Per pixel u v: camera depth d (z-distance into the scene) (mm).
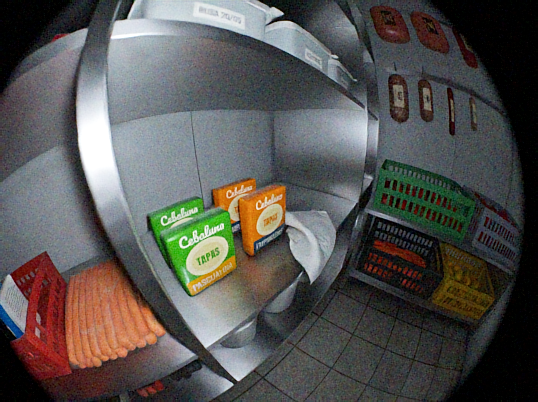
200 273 291
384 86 610
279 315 606
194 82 207
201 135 578
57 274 231
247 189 462
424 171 579
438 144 493
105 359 131
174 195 577
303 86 266
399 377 256
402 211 509
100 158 71
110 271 292
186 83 204
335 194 688
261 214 369
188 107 418
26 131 59
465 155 351
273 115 766
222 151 663
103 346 135
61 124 135
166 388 306
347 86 409
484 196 252
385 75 567
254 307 273
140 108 281
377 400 212
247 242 384
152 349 186
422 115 461
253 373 475
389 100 577
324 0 196
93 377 91
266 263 374
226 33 96
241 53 128
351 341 528
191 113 522
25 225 183
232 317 256
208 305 279
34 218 215
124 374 127
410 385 179
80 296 206
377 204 590
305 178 775
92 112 57
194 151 581
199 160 606
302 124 678
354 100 351
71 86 67
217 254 307
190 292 287
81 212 351
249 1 106
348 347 506
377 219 892
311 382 403
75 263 349
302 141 713
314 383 395
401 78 442
